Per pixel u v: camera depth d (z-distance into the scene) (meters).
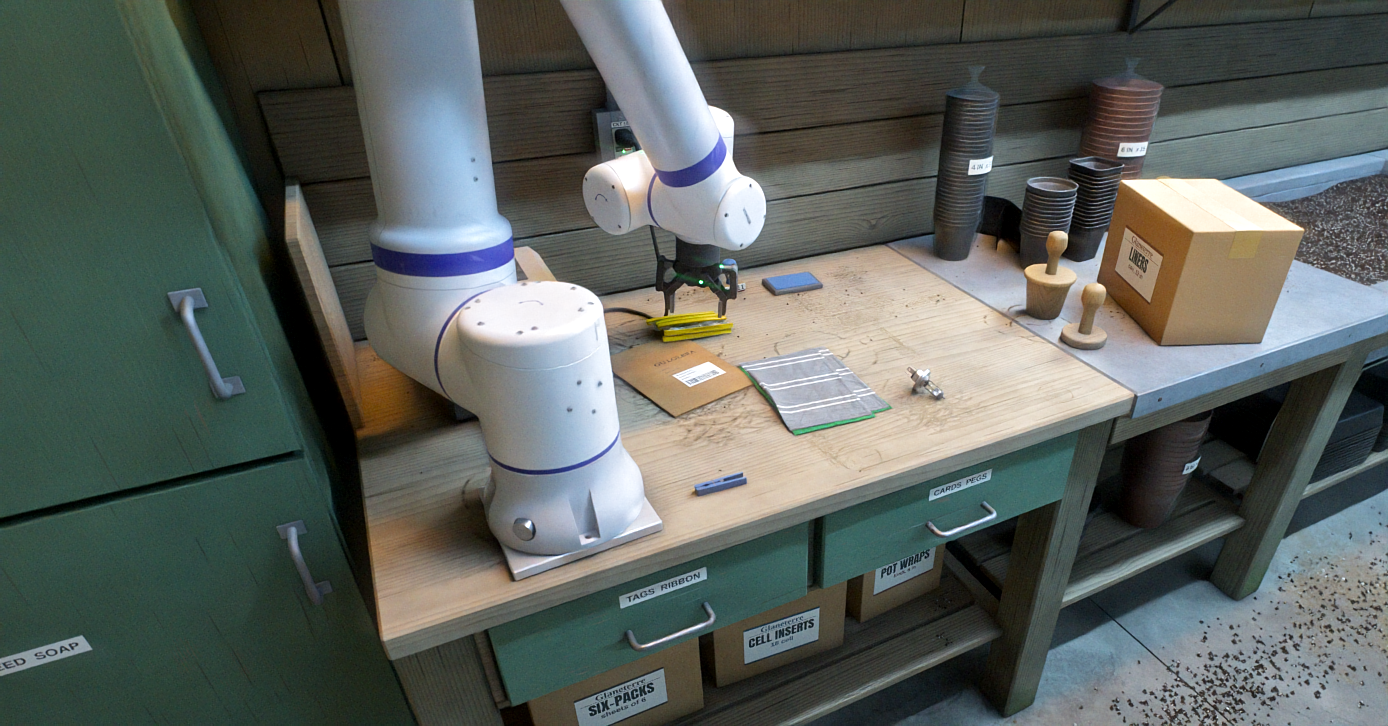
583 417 0.899
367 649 1.195
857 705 1.823
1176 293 1.411
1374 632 2.031
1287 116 2.374
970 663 1.929
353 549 1.169
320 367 1.388
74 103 0.742
